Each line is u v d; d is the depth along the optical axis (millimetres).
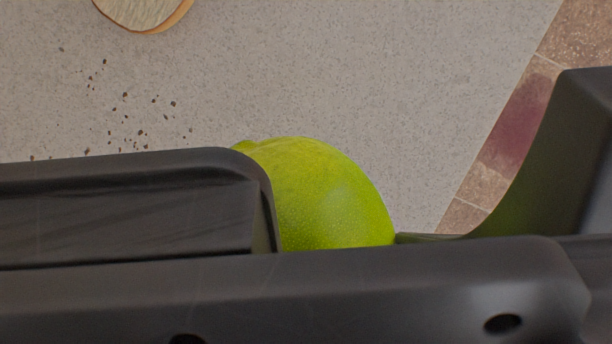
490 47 262
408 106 272
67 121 274
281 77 267
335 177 136
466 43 261
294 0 255
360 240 132
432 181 285
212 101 271
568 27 1126
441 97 270
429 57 264
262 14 257
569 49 1141
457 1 255
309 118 274
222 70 266
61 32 260
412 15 257
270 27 259
